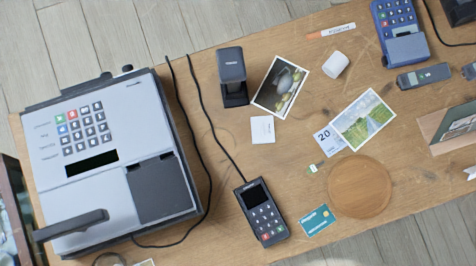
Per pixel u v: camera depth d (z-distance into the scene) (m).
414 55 1.678
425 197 1.666
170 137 1.531
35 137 1.559
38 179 1.517
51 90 2.677
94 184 1.505
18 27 2.728
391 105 1.710
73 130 1.558
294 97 1.716
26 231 1.656
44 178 1.516
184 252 1.648
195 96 1.720
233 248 1.648
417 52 1.680
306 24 1.753
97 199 1.499
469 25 1.748
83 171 1.514
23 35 2.721
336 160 1.686
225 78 1.541
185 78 1.730
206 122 1.707
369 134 1.691
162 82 1.728
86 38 2.716
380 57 1.734
